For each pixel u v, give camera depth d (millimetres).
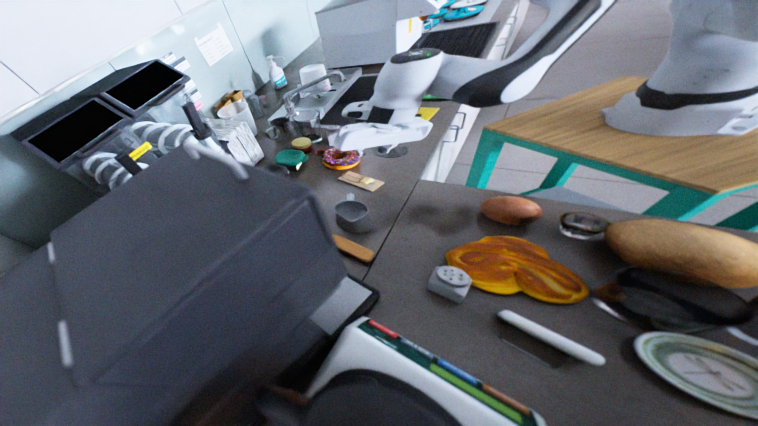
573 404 337
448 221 569
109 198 315
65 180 993
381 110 536
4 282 286
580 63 1663
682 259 346
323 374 370
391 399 192
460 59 473
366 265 568
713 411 297
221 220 208
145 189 296
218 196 233
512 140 751
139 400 198
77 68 536
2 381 188
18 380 183
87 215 305
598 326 377
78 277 226
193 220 222
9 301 256
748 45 463
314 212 219
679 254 348
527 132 723
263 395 240
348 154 800
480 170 912
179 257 196
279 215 191
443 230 559
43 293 245
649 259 368
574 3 367
